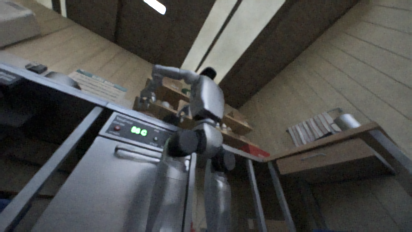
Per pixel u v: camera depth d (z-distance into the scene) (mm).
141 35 1755
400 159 555
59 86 563
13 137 790
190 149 419
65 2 1509
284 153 965
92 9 1556
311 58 1701
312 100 1484
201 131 498
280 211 1326
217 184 480
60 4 1515
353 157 678
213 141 487
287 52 1930
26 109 602
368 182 933
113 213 440
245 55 1955
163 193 334
